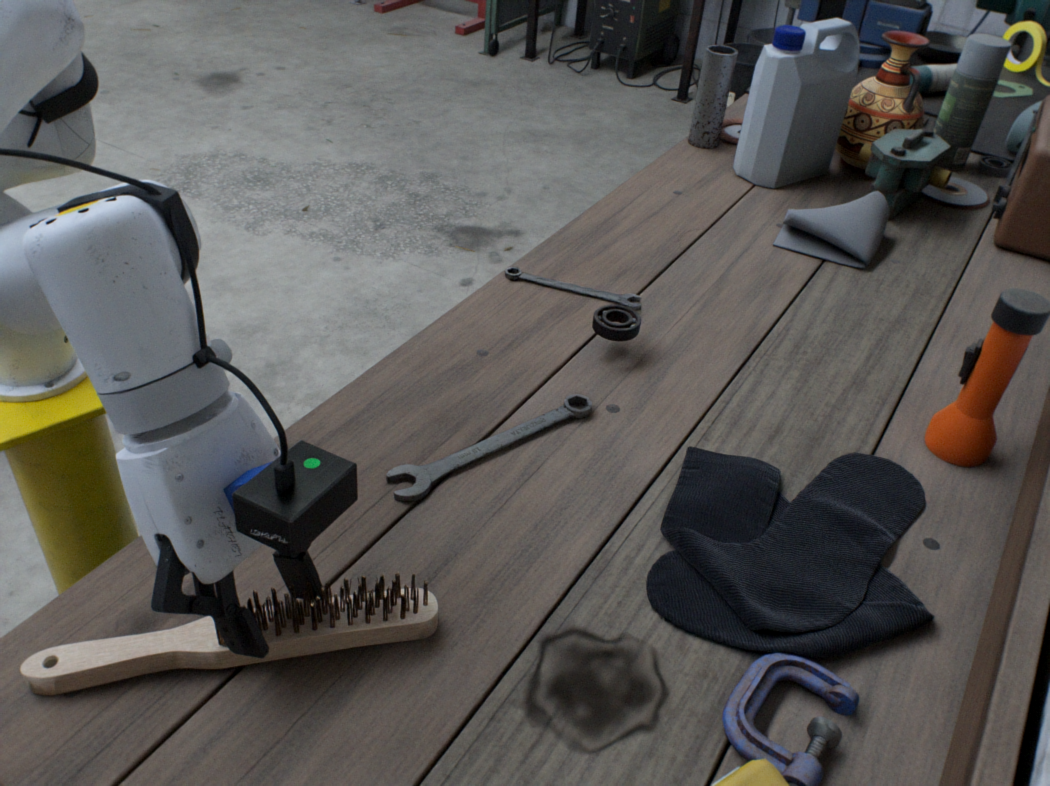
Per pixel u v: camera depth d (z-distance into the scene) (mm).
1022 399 996
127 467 567
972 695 650
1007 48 1367
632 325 986
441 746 627
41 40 580
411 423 892
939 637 731
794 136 1337
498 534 785
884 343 1065
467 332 1022
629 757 629
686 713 660
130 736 616
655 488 844
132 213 531
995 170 1469
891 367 1027
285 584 683
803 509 824
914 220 1329
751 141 1359
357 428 881
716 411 941
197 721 628
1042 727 584
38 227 519
